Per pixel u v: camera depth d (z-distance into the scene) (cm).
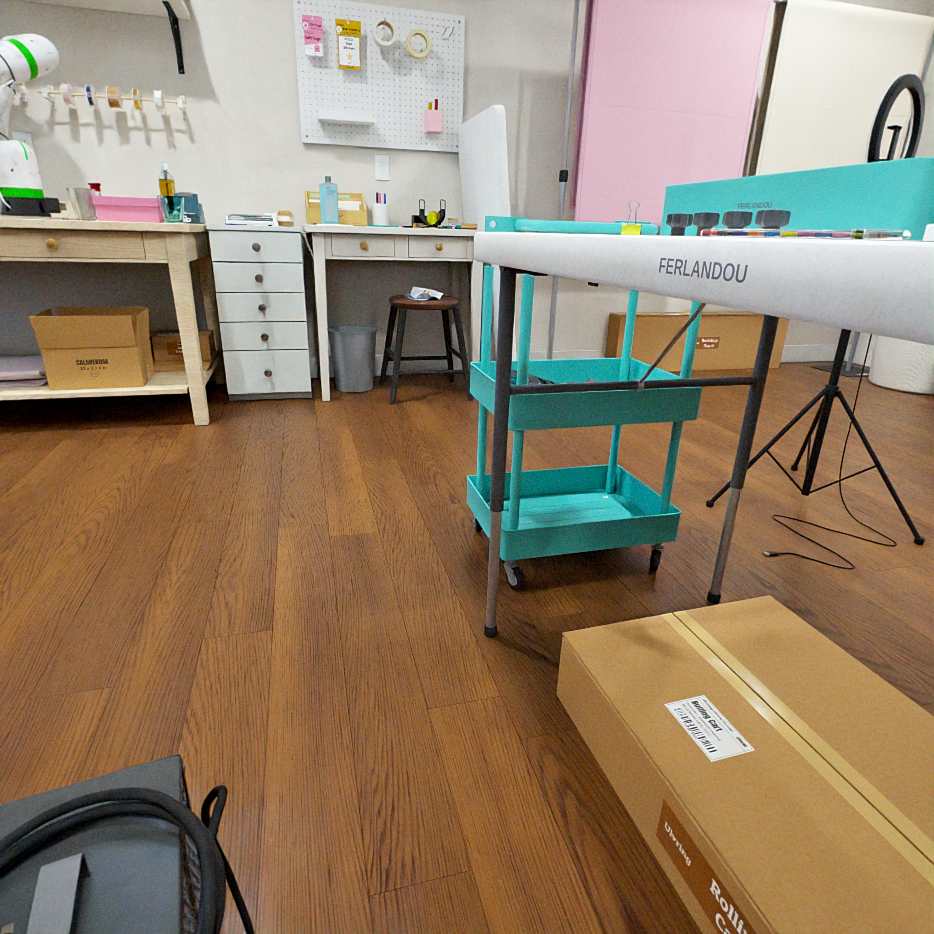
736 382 109.9
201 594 126.5
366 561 140.9
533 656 110.8
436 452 211.8
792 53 285.4
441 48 273.7
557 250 62.7
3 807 47.1
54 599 123.4
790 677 88.6
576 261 58.6
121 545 144.8
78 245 201.7
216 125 263.5
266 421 240.1
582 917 68.6
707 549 150.9
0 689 99.4
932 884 60.4
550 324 305.0
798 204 68.3
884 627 122.2
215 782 83.9
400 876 72.4
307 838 76.6
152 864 43.3
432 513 165.9
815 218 66.2
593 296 338.4
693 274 41.4
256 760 87.6
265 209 280.1
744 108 288.8
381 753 89.3
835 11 283.1
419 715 96.6
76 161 255.0
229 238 240.0
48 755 87.4
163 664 106.1
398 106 277.4
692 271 41.4
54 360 215.8
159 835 45.3
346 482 184.5
